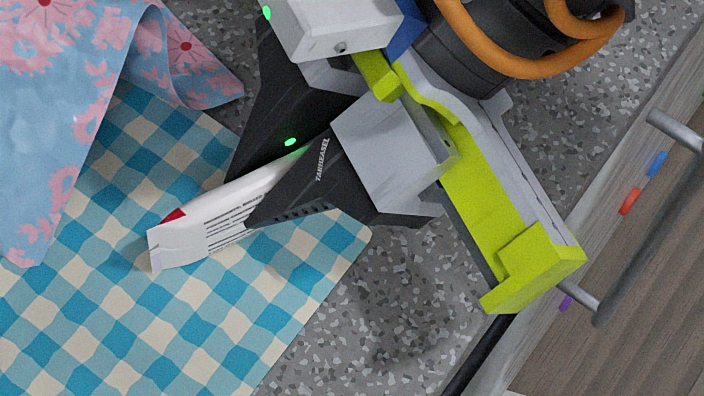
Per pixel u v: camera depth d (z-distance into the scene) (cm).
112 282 51.9
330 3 41.0
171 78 55.8
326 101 50.0
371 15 41.4
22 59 49.9
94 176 54.1
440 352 52.0
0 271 51.6
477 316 52.9
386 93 45.7
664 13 61.3
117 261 52.4
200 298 52.0
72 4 50.0
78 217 53.1
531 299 45.6
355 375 51.2
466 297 53.3
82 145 51.2
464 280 53.6
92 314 51.2
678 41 60.6
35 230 51.3
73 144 51.1
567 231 45.4
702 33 74.3
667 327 149.1
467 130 46.1
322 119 51.0
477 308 53.1
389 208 46.3
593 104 58.4
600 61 59.6
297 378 50.9
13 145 50.7
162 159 54.8
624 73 59.4
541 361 145.6
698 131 162.5
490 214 45.1
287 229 53.8
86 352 50.4
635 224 155.2
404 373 51.4
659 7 61.4
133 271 52.2
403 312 52.7
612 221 123.8
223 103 55.5
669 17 61.2
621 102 58.6
